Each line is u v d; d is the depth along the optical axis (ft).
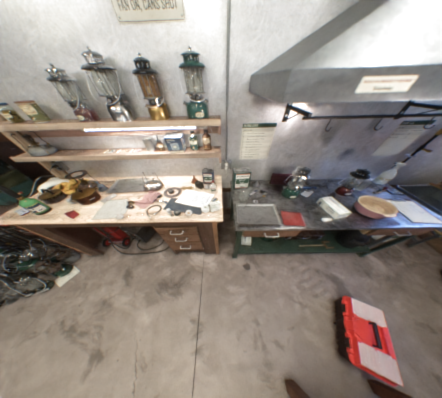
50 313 4.411
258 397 3.162
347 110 3.342
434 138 3.787
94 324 4.186
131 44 2.498
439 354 3.586
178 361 3.595
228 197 6.631
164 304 4.523
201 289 4.923
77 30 2.370
